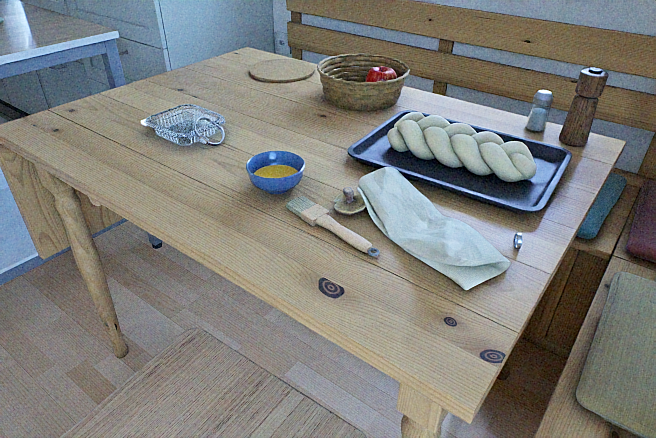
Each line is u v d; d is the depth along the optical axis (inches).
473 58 63.80
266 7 80.23
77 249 47.54
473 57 64.68
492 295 24.70
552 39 56.61
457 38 63.39
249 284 25.75
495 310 23.85
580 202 31.88
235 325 61.81
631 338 35.92
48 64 52.51
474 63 63.52
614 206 52.87
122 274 69.59
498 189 33.04
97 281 50.35
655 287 40.24
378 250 27.08
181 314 63.30
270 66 53.31
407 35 69.01
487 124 41.92
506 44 59.99
